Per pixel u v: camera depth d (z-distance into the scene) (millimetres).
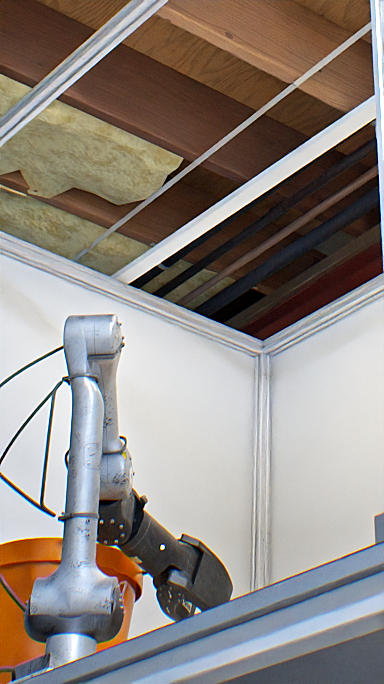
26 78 3076
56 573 1691
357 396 2747
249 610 1280
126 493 1896
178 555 1972
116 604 1665
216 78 3445
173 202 3743
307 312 3761
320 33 3206
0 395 2535
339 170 3279
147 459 2697
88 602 1658
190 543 2005
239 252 3815
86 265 3719
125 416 2712
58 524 2484
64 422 2604
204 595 1971
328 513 2666
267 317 3861
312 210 3442
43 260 2726
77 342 1823
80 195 3531
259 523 2778
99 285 2797
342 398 2782
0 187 3421
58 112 3174
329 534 2637
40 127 3228
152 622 2520
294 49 3106
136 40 3329
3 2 3135
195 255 3696
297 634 1228
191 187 3820
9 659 1882
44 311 2702
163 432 2759
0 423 2505
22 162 3379
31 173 3422
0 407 2522
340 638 1217
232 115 3470
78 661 1473
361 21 3265
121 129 3228
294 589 1242
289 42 3107
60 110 3176
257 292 4252
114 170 3366
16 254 2710
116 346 1838
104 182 3392
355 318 2860
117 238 3631
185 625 1349
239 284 3726
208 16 2959
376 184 3723
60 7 3235
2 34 3082
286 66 3053
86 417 1781
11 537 2405
